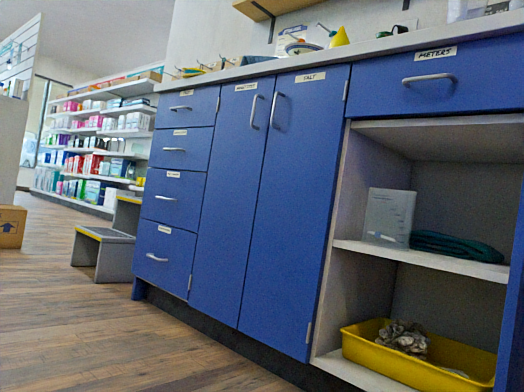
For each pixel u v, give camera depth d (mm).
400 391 804
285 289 980
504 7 1085
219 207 1197
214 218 1207
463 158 1083
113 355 1013
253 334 1035
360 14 1463
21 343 998
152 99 4752
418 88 804
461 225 1128
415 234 1019
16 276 1598
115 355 1015
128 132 4497
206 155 1275
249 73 1145
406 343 906
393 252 819
